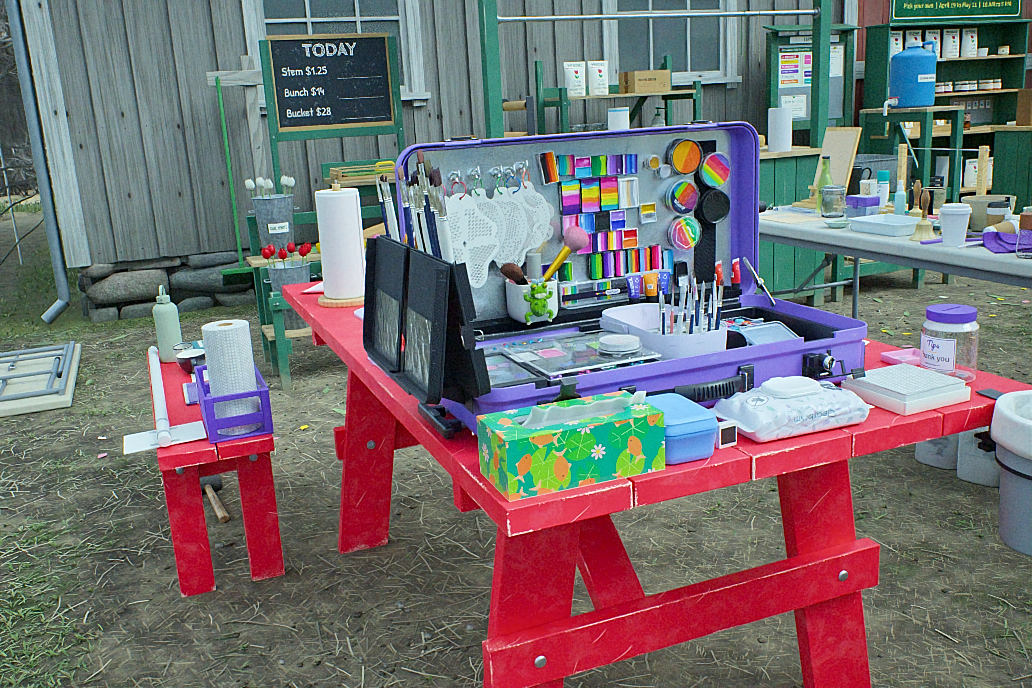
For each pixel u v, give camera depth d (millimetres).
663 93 6659
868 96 7701
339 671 2155
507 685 1583
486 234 1655
